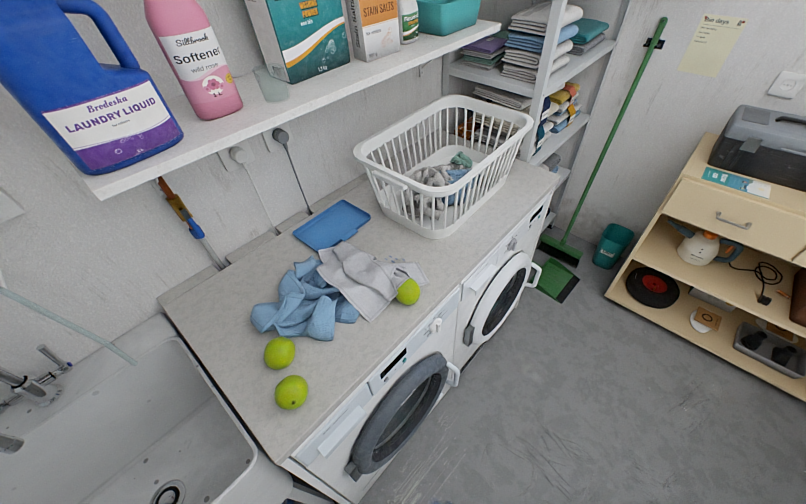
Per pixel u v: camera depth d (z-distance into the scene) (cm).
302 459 75.5
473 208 111.4
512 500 132.7
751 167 126.1
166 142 58.8
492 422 152.4
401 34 95.2
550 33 105.1
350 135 119.3
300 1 71.6
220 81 64.3
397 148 141.7
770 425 148.4
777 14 120.7
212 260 101.6
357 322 86.5
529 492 134.3
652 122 164.8
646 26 146.2
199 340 84.2
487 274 112.7
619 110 171.4
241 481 68.1
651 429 148.6
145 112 54.6
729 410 153.1
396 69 86.0
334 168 120.8
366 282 87.6
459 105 126.7
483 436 148.6
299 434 68.8
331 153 116.7
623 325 184.2
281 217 113.3
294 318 83.3
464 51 135.1
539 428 150.2
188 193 87.6
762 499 130.8
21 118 60.5
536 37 113.6
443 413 155.6
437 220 111.8
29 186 65.2
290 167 107.0
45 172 66.0
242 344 83.1
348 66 86.3
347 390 74.8
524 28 114.8
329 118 109.5
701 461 139.9
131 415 90.8
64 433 80.1
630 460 140.9
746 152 124.3
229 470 95.2
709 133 151.5
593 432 148.5
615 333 181.0
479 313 126.8
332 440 79.9
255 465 69.9
